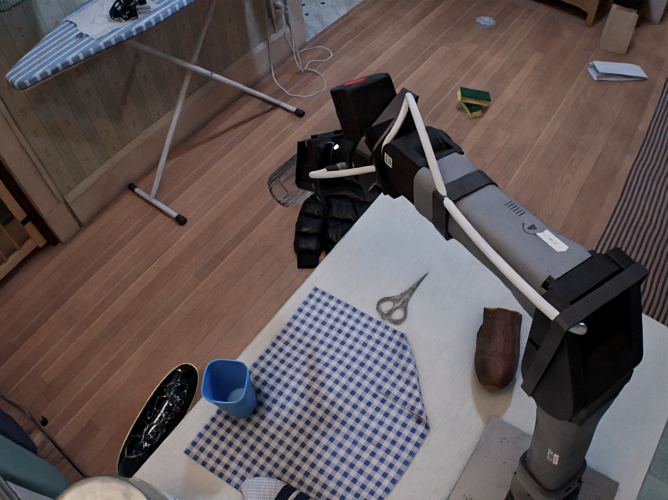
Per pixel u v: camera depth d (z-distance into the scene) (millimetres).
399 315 866
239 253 2043
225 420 776
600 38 2823
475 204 438
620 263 363
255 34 2508
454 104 2496
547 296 353
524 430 741
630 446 710
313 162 654
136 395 1720
